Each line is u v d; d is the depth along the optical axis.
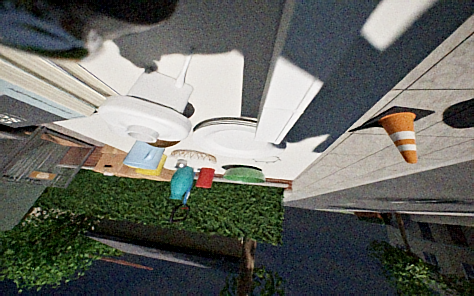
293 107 0.128
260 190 2.337
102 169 1.601
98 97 0.225
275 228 2.064
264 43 0.150
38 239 4.740
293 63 0.090
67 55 0.064
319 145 0.359
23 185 2.499
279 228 2.062
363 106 0.218
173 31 0.148
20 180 2.466
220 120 0.300
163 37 0.155
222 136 0.339
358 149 1.804
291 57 0.087
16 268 4.187
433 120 1.165
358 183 3.559
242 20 0.133
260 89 0.209
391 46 0.139
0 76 0.150
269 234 2.017
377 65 0.158
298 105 0.125
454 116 1.100
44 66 0.176
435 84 0.870
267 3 0.120
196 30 0.145
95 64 0.199
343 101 0.213
